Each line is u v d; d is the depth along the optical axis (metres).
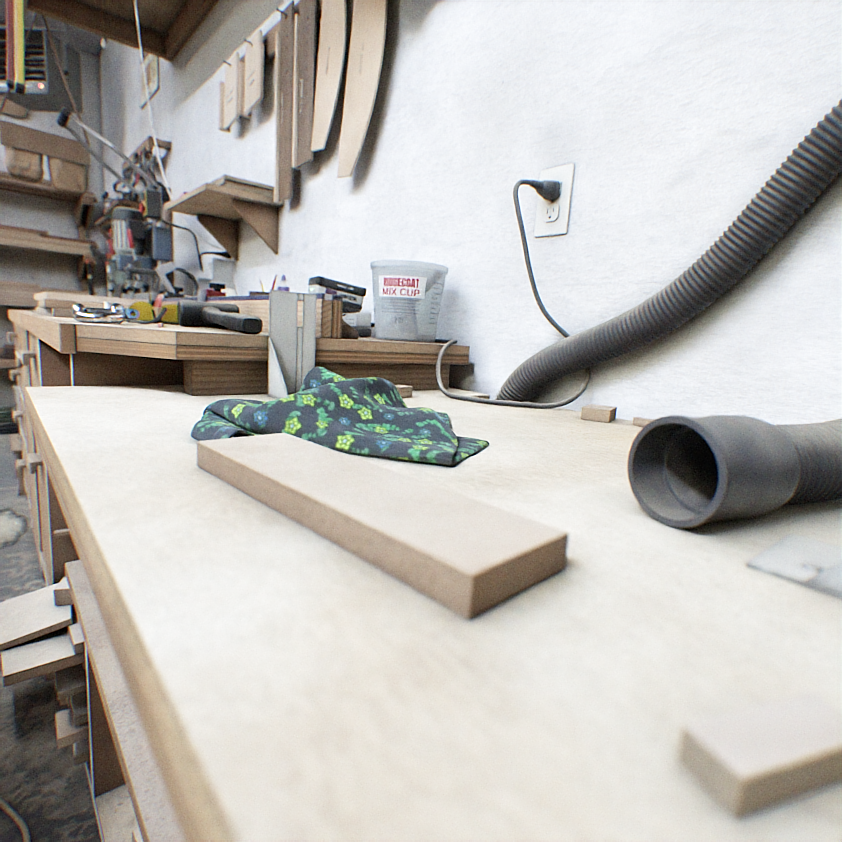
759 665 0.183
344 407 0.488
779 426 0.359
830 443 0.354
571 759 0.136
